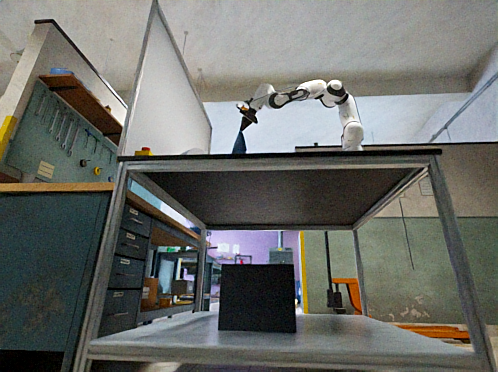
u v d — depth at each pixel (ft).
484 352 2.873
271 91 6.248
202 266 7.860
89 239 4.971
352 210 6.494
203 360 3.053
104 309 5.023
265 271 4.430
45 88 6.780
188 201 6.037
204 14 11.809
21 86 6.312
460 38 12.712
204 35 12.790
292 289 4.293
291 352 3.017
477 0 11.050
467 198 11.631
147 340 3.289
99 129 8.821
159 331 3.968
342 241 11.352
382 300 10.397
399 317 10.137
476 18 11.774
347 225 7.974
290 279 4.352
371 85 15.188
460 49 13.287
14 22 12.336
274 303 4.237
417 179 4.275
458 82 14.812
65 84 6.874
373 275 10.759
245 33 12.651
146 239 6.659
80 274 4.739
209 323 4.956
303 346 3.108
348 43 13.068
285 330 4.083
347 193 5.358
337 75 15.024
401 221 11.478
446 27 12.196
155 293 8.901
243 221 7.751
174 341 3.260
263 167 3.934
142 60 4.881
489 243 10.877
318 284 10.790
